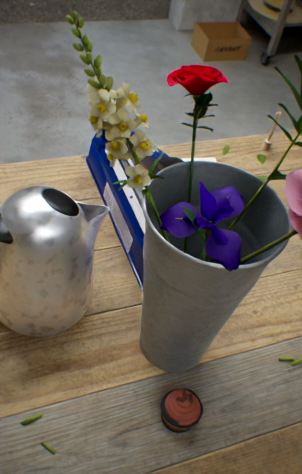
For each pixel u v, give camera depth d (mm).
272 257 668
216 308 740
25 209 774
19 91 2928
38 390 857
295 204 575
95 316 965
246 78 3382
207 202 535
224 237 533
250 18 3816
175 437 839
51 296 827
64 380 875
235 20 3784
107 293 1003
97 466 792
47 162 1220
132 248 1043
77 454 799
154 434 837
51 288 816
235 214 545
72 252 801
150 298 790
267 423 878
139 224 1028
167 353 866
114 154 612
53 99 2926
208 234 570
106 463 797
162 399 839
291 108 3227
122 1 3838
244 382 922
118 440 823
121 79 3159
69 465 787
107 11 3702
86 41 536
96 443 815
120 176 1102
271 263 1116
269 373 941
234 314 1015
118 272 1040
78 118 2846
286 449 853
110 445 816
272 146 1391
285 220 725
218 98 3180
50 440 807
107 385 880
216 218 542
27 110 2826
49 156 2609
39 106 2865
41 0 3664
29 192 796
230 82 3321
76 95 2983
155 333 841
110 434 827
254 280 720
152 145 624
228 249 532
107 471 790
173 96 3122
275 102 3245
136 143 613
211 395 896
